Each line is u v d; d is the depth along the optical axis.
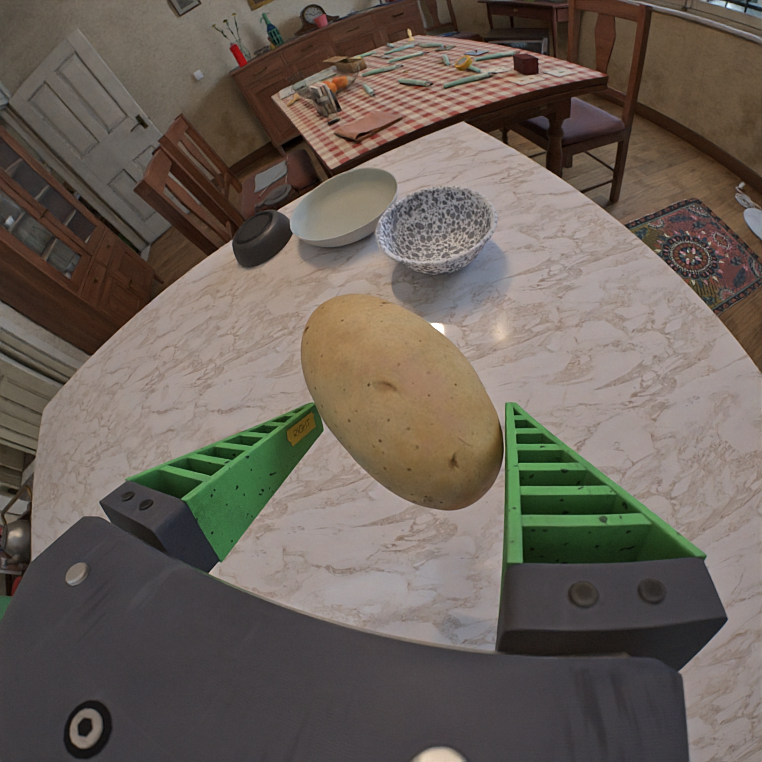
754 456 0.205
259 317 0.469
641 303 0.307
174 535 0.067
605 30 0.684
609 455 0.262
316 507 0.324
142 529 0.065
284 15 1.664
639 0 0.875
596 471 0.064
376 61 1.066
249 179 1.458
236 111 2.244
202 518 0.076
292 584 0.296
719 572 0.181
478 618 0.239
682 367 0.266
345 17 1.657
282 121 2.190
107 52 1.240
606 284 0.329
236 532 0.088
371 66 1.036
